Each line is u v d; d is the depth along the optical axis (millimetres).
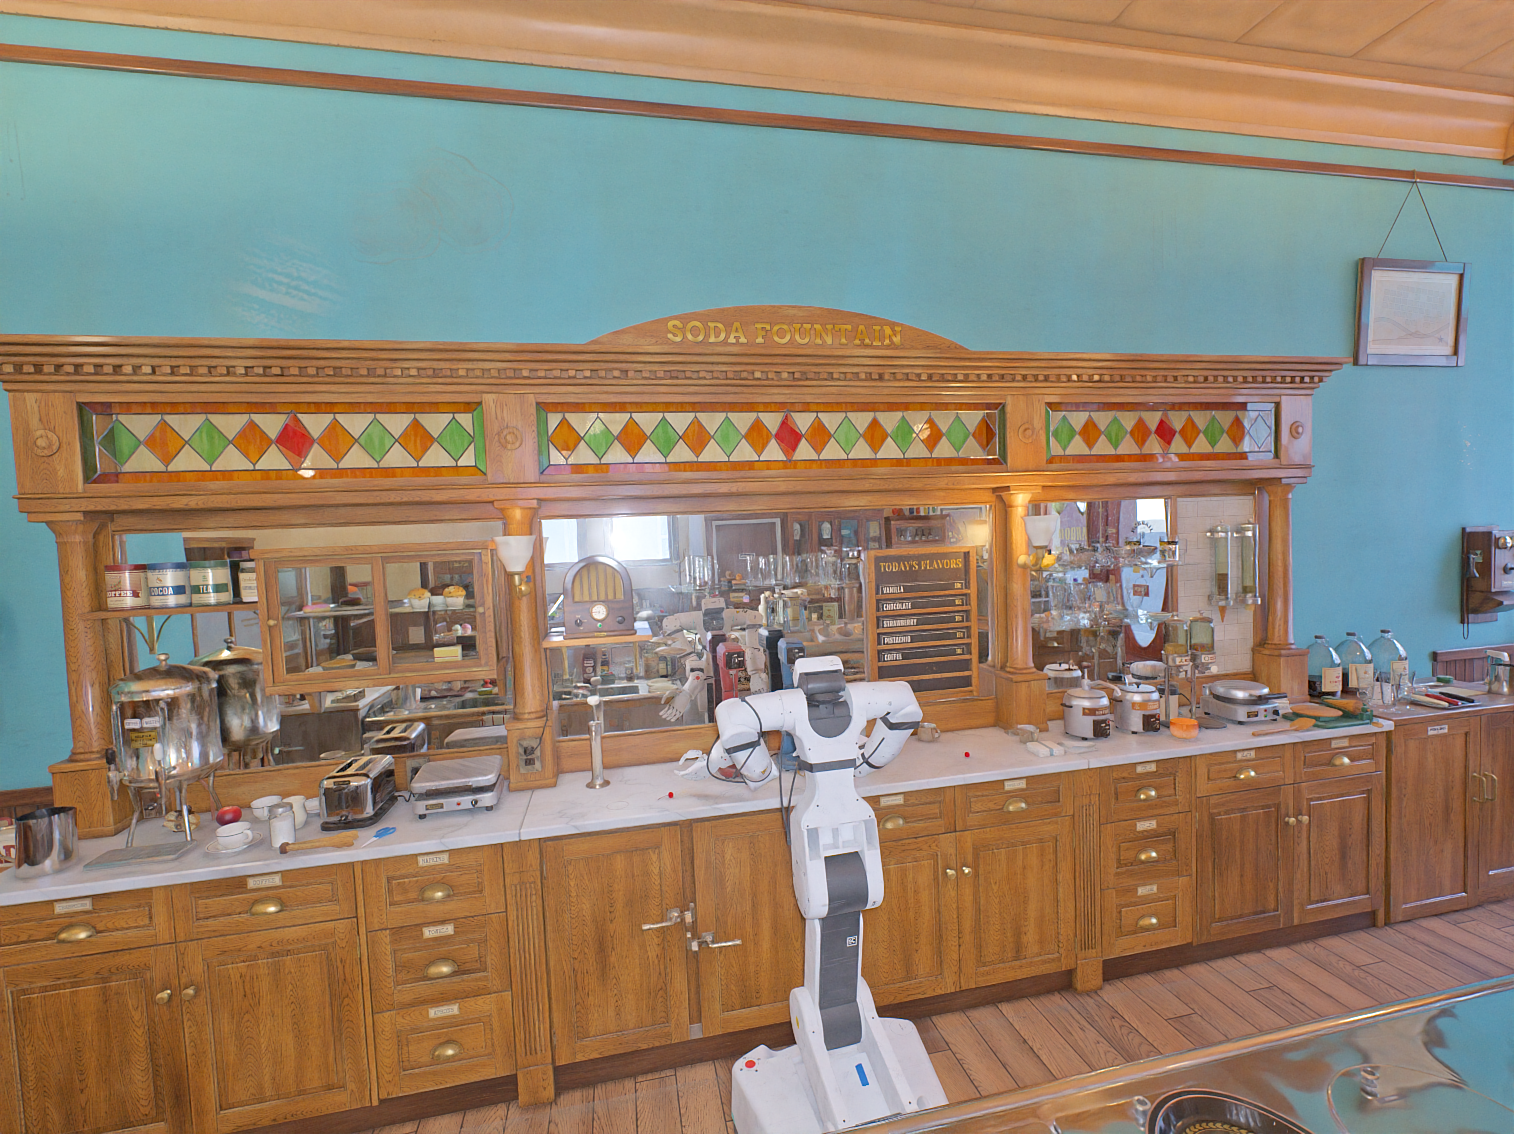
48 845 2000
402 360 2322
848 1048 2011
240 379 2248
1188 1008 2555
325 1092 2107
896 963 2493
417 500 2398
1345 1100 1153
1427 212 3497
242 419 2422
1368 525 3540
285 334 2467
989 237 3026
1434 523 3633
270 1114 2075
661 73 2687
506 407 2444
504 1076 2248
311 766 2506
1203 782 2740
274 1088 2076
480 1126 2164
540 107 2608
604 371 2473
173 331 2394
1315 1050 1276
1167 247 3218
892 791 2437
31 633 2346
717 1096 2242
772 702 1737
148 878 1963
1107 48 2902
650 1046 2307
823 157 2853
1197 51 2971
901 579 2950
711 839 2320
